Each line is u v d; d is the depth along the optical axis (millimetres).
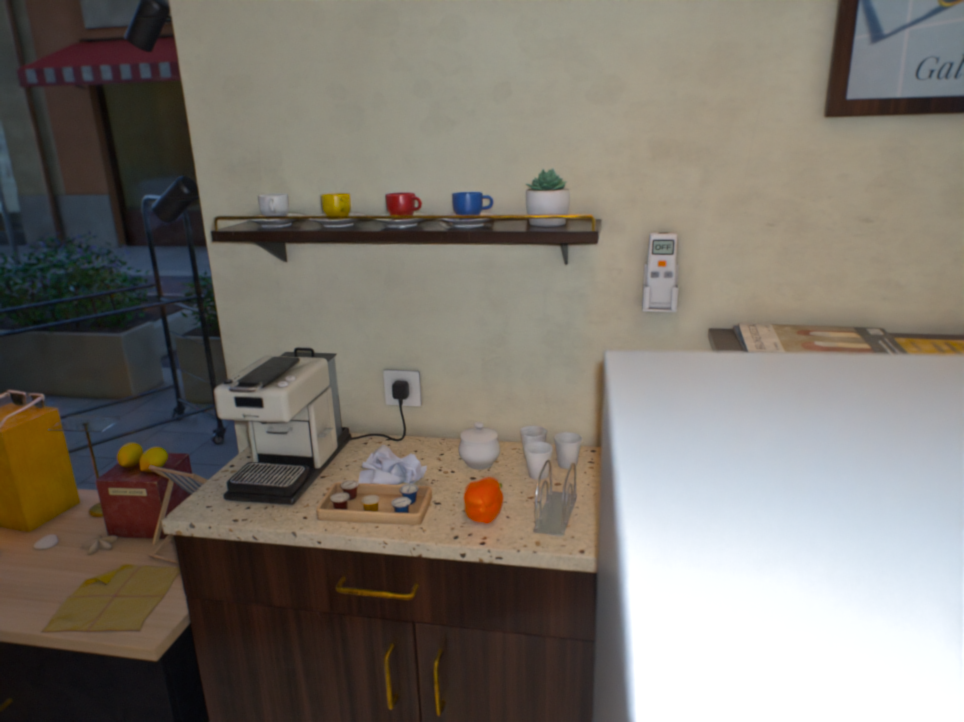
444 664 1328
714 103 1311
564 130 1377
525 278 1487
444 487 1419
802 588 388
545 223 1322
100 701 1577
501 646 1289
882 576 397
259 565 1335
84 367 4386
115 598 1640
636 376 715
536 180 1322
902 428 581
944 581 391
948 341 1303
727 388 676
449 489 1411
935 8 1182
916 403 629
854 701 313
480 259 1492
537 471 1430
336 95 1438
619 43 1309
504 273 1492
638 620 367
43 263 4252
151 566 1755
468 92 1387
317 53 1418
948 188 1284
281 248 1544
